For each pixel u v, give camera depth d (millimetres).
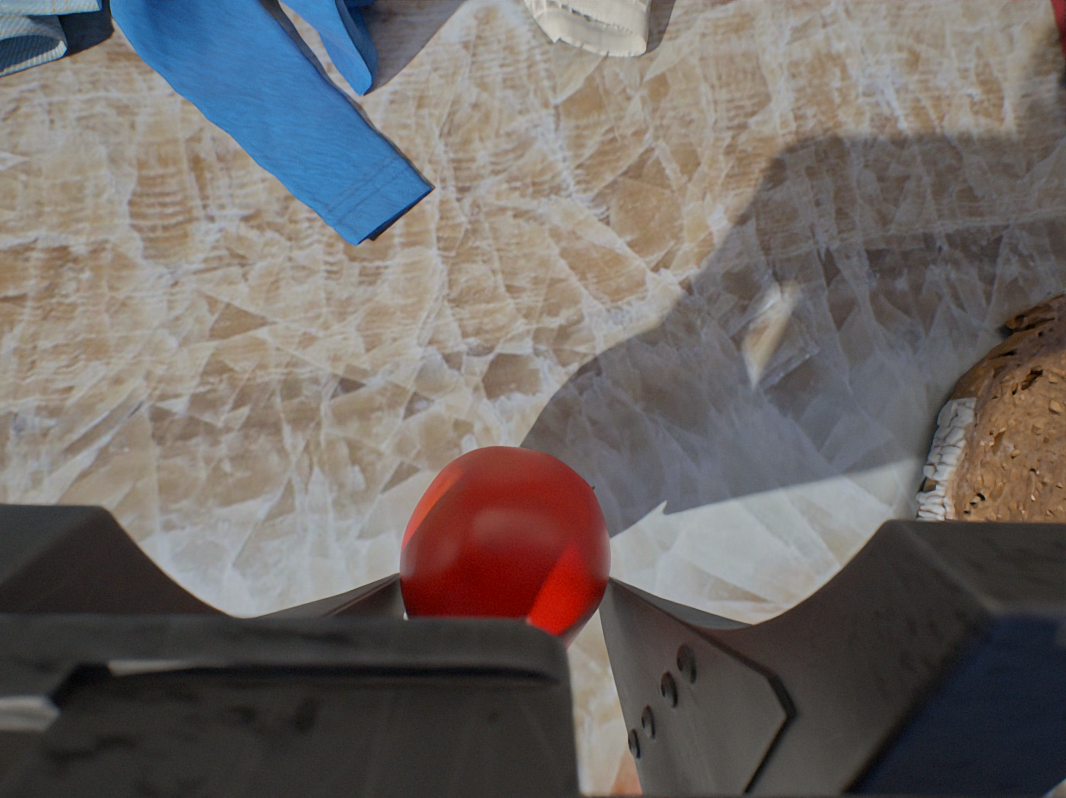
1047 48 220
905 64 214
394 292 183
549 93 201
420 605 112
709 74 207
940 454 176
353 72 193
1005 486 169
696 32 210
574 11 195
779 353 189
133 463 168
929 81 213
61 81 188
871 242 199
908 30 217
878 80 212
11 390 169
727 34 210
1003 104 214
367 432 175
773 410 186
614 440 180
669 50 207
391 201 186
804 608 53
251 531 167
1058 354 179
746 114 205
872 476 184
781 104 207
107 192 182
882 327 194
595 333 186
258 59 192
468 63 200
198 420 172
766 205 199
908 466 186
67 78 188
